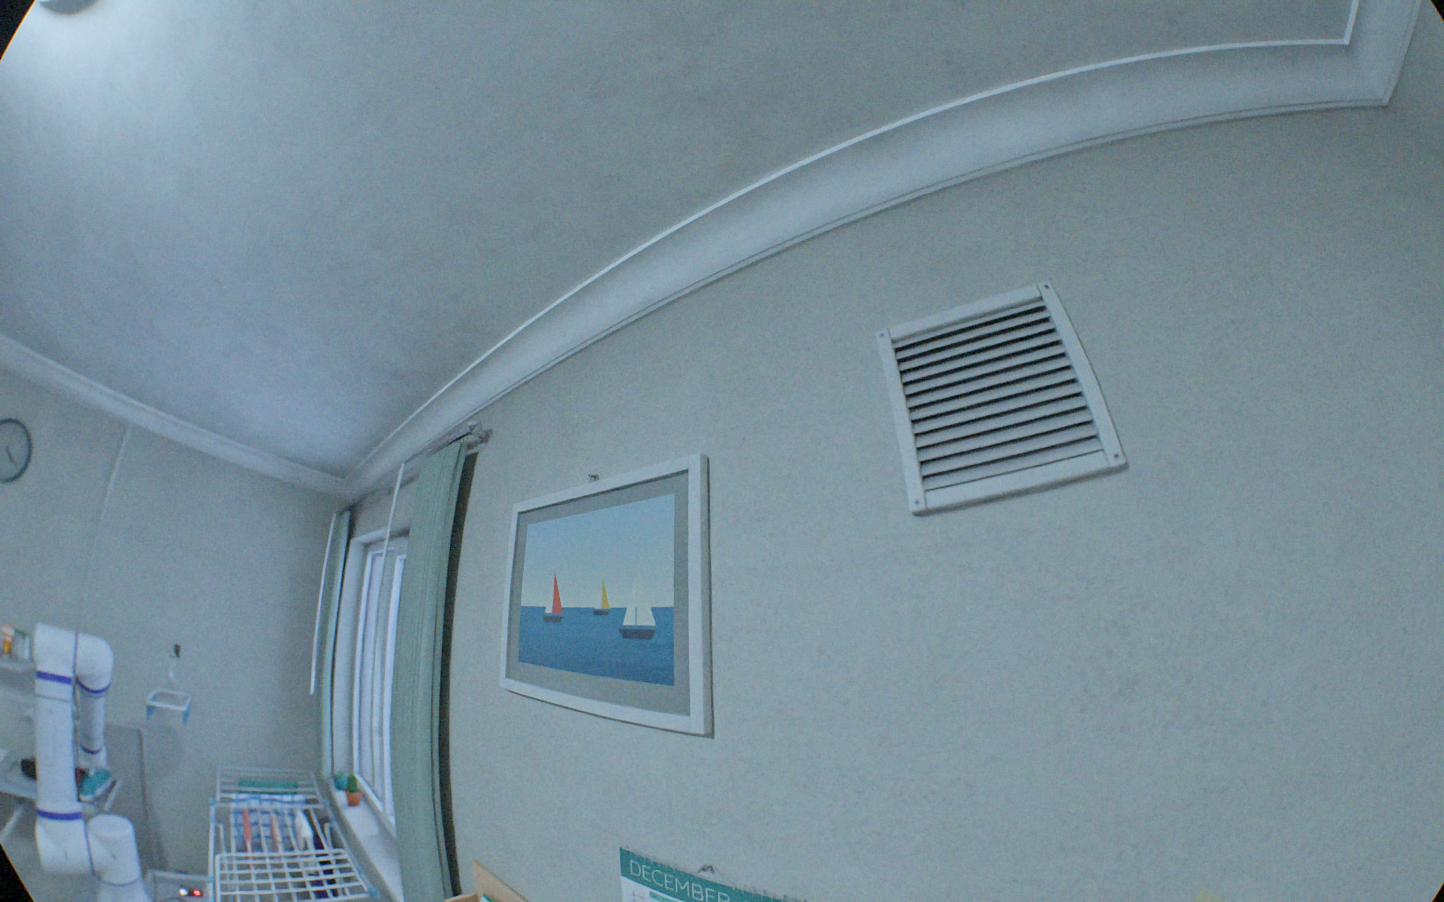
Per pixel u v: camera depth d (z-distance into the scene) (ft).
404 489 4.286
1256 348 0.809
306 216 1.652
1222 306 0.907
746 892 1.134
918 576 1.298
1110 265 1.192
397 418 4.090
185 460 3.598
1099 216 1.251
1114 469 1.037
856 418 1.601
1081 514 1.072
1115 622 0.917
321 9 0.743
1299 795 0.352
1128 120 1.187
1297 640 0.540
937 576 1.265
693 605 1.643
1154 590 0.876
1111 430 1.041
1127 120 1.190
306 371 3.048
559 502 2.334
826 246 1.964
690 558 1.723
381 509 4.727
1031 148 1.451
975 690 1.080
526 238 2.199
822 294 1.880
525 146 1.662
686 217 2.180
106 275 1.153
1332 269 0.601
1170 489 0.924
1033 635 1.044
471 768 2.175
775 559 1.592
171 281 1.579
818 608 1.441
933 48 1.257
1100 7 0.866
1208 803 0.543
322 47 0.891
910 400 1.479
